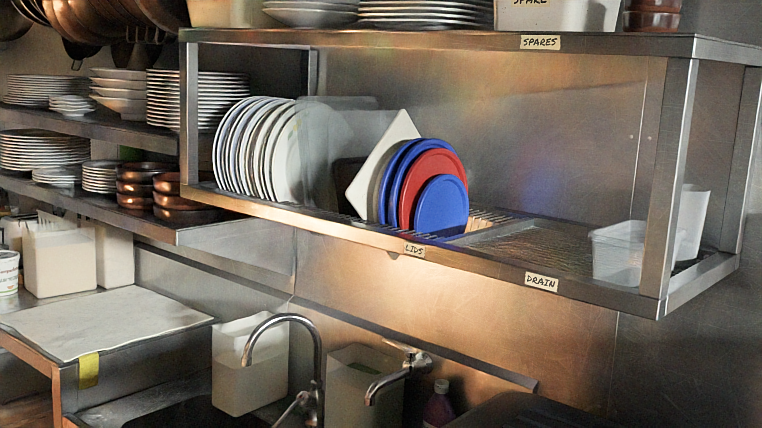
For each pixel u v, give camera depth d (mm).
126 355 2176
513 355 1734
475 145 1733
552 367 1669
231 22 1636
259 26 1679
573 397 1643
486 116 1703
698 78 1388
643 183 1481
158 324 2343
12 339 2203
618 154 1508
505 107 1668
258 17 1669
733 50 1116
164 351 2279
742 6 1324
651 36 1011
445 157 1566
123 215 2014
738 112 1318
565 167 1588
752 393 1392
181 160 1775
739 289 1385
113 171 2235
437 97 1788
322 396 2040
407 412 1944
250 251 2066
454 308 1831
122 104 2125
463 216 1612
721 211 1389
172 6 1828
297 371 2218
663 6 1063
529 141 1638
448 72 1758
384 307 1986
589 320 1595
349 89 1974
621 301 1085
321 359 2035
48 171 2439
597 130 1531
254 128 1734
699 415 1463
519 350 1721
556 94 1582
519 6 1179
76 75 2926
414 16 1302
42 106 2488
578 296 1130
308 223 1508
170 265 2602
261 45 1913
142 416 2079
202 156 1885
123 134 1963
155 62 2555
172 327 2323
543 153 1619
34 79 2434
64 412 2051
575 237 1520
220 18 1656
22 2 2300
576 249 1424
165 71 1872
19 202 3416
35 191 2351
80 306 2471
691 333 1454
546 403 1375
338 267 2084
